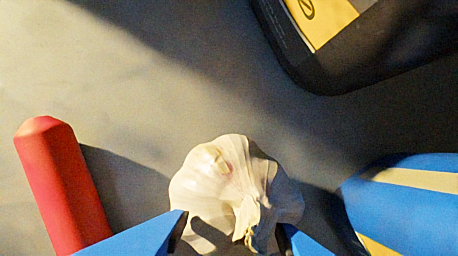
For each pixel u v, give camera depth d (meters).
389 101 0.197
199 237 0.147
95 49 0.187
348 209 0.158
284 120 0.192
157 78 0.189
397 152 0.195
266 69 0.193
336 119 0.194
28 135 0.157
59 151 0.160
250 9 0.195
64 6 0.188
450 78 0.201
